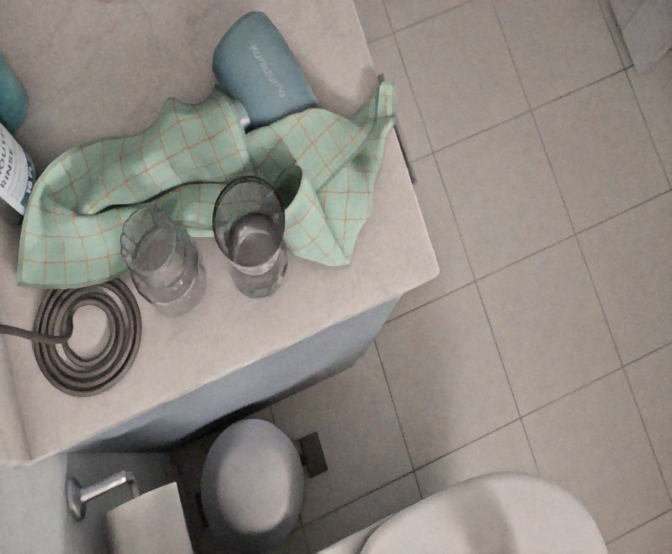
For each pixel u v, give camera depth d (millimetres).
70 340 720
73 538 810
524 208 1682
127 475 861
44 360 715
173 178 719
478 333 1621
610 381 1615
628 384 1615
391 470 1554
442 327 1619
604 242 1676
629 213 1693
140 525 853
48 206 716
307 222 690
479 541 1100
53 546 744
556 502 1119
